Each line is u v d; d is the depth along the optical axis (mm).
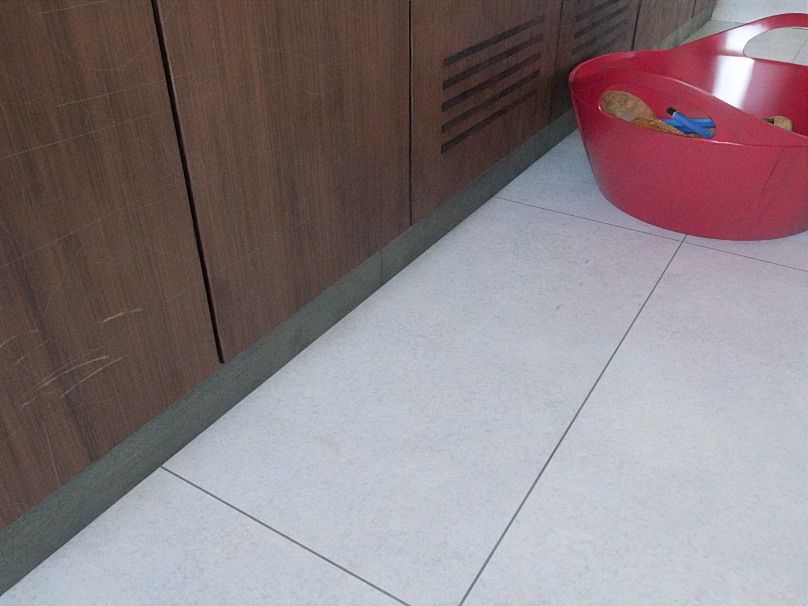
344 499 524
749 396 619
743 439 574
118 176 397
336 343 691
